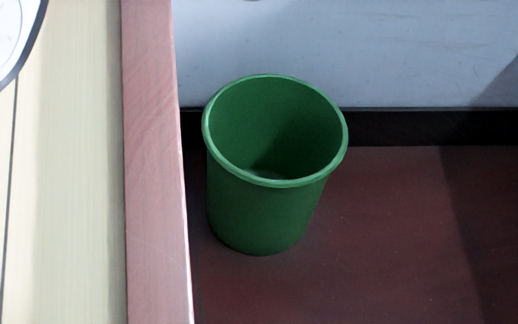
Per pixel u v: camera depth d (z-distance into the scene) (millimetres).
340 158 1299
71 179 765
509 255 1510
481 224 1542
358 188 1558
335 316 1402
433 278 1465
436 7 1369
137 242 713
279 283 1426
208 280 1414
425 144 1626
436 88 1522
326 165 1404
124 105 796
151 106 799
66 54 850
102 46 862
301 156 1477
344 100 1523
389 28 1395
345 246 1482
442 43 1435
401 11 1368
